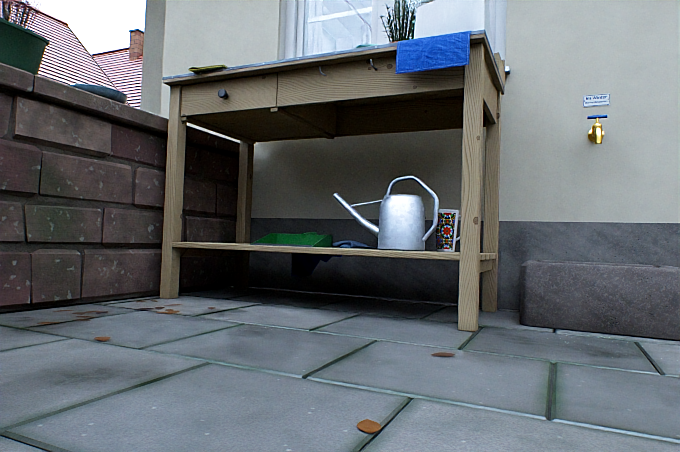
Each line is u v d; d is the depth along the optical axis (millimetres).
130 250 1849
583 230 1829
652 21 1769
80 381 788
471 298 1380
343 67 1601
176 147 1878
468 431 633
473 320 1374
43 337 1108
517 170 1939
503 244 1947
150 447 553
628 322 1390
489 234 1819
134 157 1861
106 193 1748
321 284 2282
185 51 2715
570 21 1885
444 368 954
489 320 1602
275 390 779
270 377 851
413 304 1960
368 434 613
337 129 2140
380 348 1115
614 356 1120
